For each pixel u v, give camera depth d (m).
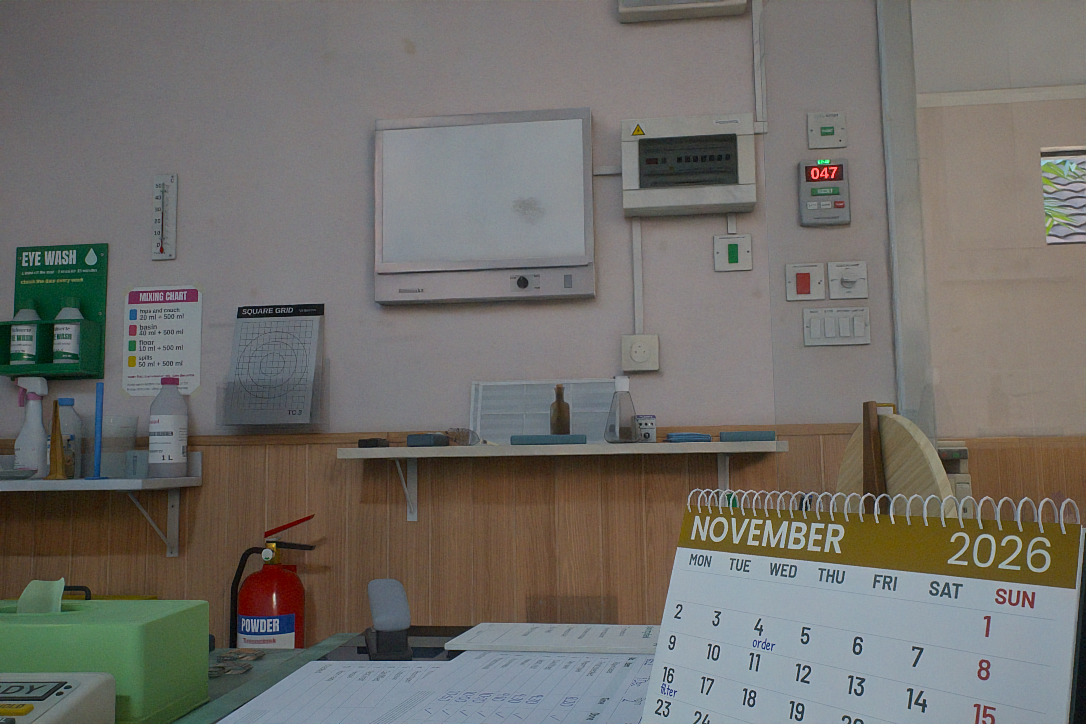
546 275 2.147
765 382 2.121
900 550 0.412
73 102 2.407
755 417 2.116
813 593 0.443
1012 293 4.619
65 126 2.403
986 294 4.634
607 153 2.221
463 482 2.173
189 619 0.757
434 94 2.289
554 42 2.265
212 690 0.825
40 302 2.352
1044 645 0.348
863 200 2.136
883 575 0.415
